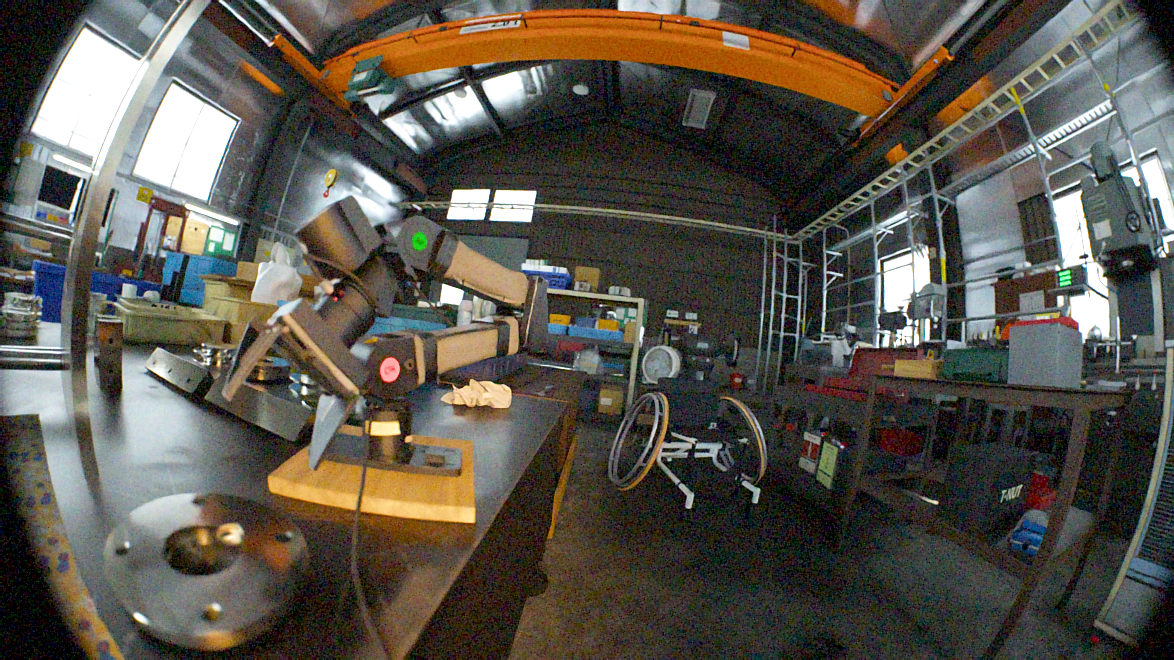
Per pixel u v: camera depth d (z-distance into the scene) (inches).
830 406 59.19
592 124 403.00
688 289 385.70
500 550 14.75
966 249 129.40
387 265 12.61
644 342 379.28
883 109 164.09
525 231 397.26
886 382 42.16
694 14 205.68
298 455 10.63
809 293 338.09
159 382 10.48
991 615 15.43
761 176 379.24
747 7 166.23
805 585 36.03
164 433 6.79
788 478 68.88
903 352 64.96
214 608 2.26
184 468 6.00
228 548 4.47
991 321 110.52
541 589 34.38
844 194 269.38
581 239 394.36
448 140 381.68
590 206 396.62
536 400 39.41
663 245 389.76
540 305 21.89
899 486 36.25
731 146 365.18
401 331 14.82
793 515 60.37
